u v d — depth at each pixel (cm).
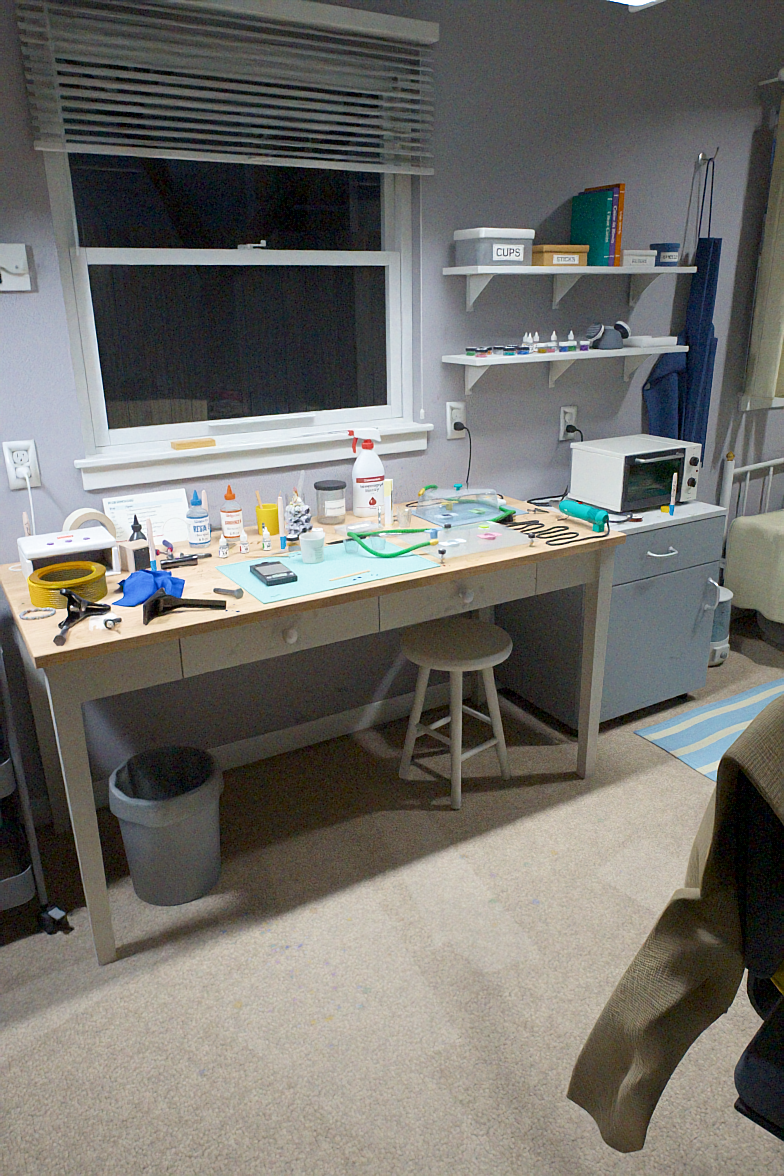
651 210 280.3
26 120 184.0
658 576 265.1
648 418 307.1
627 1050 101.2
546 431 284.2
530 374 273.9
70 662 159.2
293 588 186.3
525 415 277.6
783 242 293.4
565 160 257.6
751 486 348.8
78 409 206.2
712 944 93.6
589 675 238.2
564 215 263.1
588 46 250.4
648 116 268.8
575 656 260.2
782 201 290.9
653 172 276.2
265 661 253.5
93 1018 169.1
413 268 245.8
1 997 174.5
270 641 182.0
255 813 234.9
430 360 253.2
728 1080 154.1
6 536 206.0
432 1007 170.6
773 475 354.2
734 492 344.3
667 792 242.1
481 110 238.6
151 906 199.8
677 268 268.3
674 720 281.1
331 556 208.4
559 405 283.8
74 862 215.6
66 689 160.3
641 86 264.2
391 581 190.5
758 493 352.5
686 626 279.6
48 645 158.2
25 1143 144.4
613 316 284.9
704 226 294.5
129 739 238.0
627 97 262.7
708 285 293.8
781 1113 102.2
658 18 260.3
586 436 294.1
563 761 258.7
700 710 287.5
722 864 104.0
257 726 258.6
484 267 231.8
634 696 276.0
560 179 258.6
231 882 207.5
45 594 175.4
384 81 218.6
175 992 175.1
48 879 209.5
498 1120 147.2
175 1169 139.8
